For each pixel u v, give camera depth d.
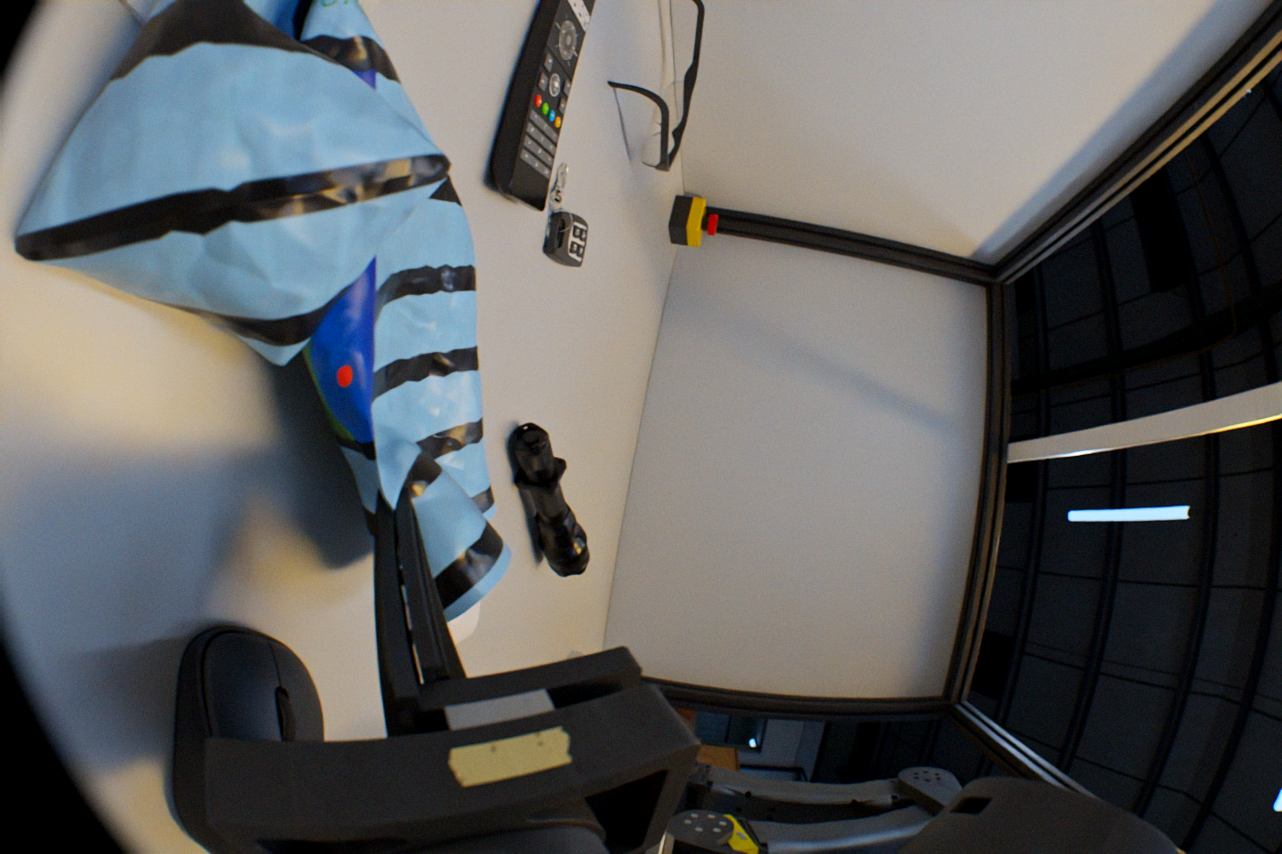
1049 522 5.402
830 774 6.744
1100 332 5.261
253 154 0.050
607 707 0.078
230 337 0.088
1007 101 0.518
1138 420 0.504
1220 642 2.435
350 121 0.067
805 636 0.789
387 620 0.077
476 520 0.147
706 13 0.490
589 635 0.647
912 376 0.918
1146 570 3.718
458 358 0.189
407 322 0.153
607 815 0.092
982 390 0.916
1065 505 5.224
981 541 0.805
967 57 0.471
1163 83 0.370
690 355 0.913
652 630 0.783
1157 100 0.399
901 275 0.971
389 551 0.097
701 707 0.713
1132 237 4.834
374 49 0.084
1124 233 4.975
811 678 0.767
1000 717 4.737
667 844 0.164
